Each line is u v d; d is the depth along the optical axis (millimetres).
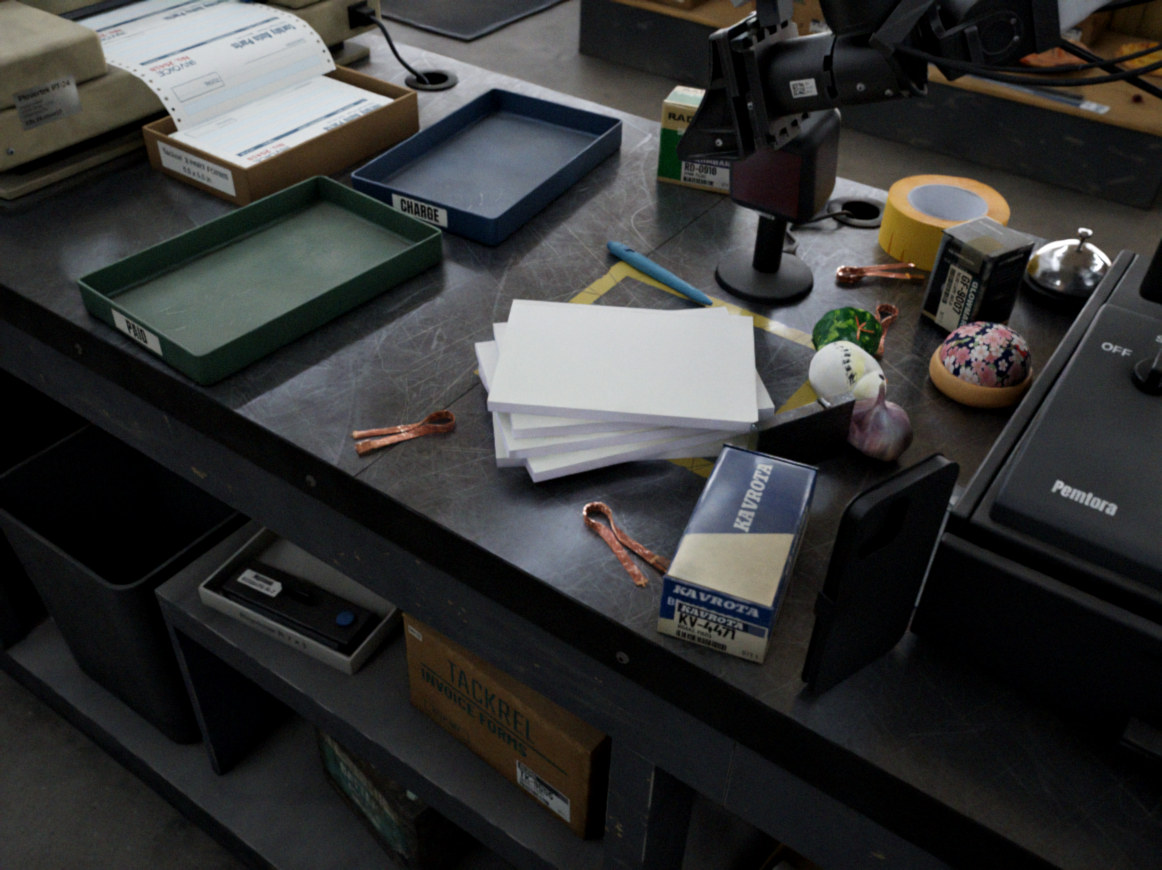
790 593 765
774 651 724
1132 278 889
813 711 688
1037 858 616
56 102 1156
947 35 766
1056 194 3432
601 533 803
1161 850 622
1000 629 675
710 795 792
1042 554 647
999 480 693
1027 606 654
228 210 1175
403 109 1304
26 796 1739
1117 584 628
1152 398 686
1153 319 728
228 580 1391
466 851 1562
